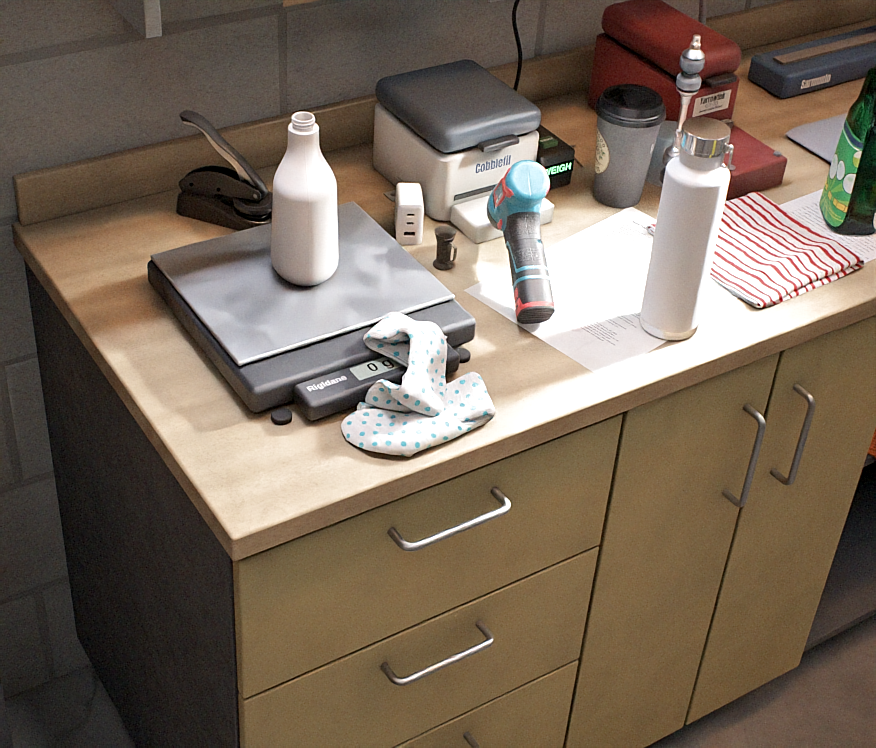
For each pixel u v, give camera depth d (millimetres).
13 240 1856
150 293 1725
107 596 2025
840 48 2325
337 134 2030
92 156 1853
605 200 1956
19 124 1771
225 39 1867
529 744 1994
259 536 1412
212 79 1890
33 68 1740
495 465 1590
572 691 1978
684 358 1682
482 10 2080
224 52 1877
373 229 1782
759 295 1780
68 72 1769
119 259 1781
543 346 1684
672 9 2104
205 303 1630
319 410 1529
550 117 2170
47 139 1804
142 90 1841
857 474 2096
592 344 1693
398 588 1616
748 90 2289
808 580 2202
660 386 1658
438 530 1597
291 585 1506
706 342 1711
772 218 1941
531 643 1845
